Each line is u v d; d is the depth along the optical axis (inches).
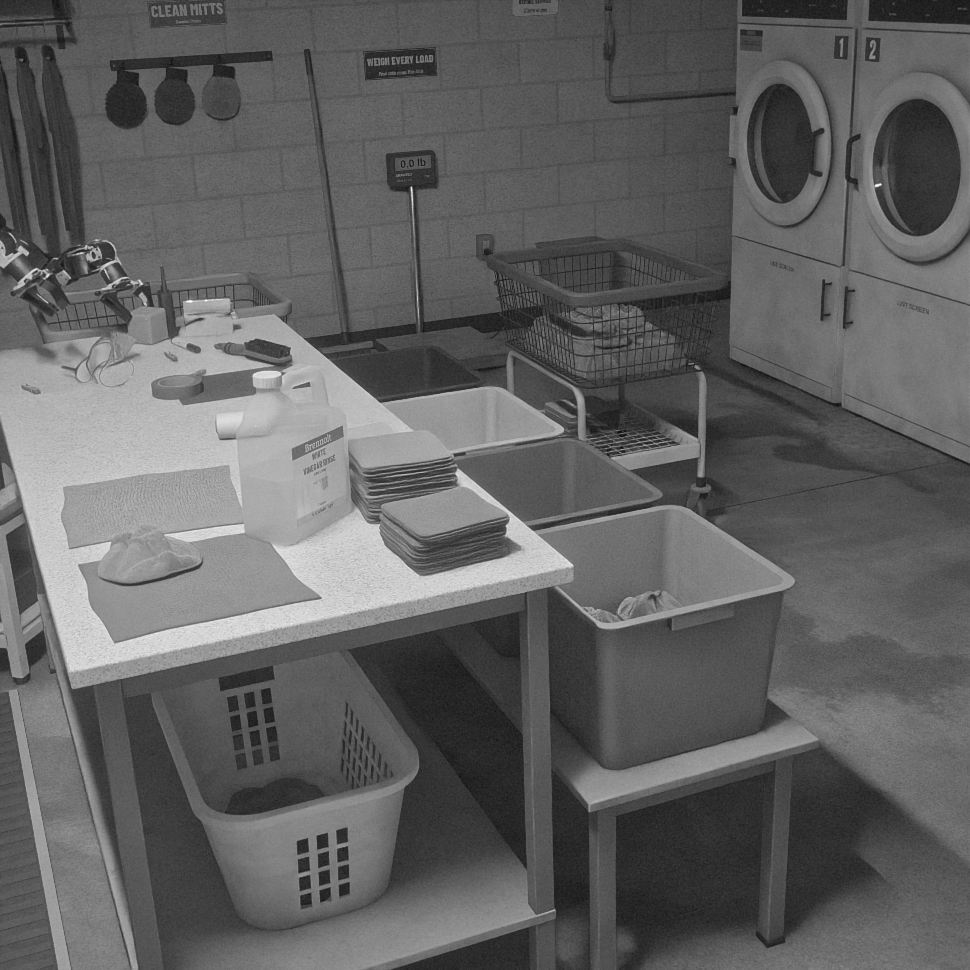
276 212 251.14
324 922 92.29
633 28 266.94
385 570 83.07
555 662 96.66
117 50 231.72
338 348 251.00
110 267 136.01
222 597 80.05
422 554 81.52
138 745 114.40
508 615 106.62
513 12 256.42
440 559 82.32
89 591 81.41
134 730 116.70
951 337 191.75
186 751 104.10
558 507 122.51
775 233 227.48
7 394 121.37
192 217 245.51
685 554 104.90
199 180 243.92
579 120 268.69
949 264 189.69
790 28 214.14
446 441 136.52
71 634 76.44
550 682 98.65
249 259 251.97
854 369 213.61
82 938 105.92
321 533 88.88
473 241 268.11
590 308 179.45
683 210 284.16
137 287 137.76
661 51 270.81
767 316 233.75
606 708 90.49
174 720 103.04
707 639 91.12
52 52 214.32
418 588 80.50
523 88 262.08
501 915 92.33
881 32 194.56
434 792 106.38
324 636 79.42
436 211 263.15
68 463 103.48
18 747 132.19
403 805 104.87
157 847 100.90
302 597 79.56
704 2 271.05
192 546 84.86
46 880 112.43
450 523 82.73
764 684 94.90
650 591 101.72
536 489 121.19
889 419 208.05
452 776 108.39
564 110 266.79
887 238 197.46
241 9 237.43
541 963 93.84
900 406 204.72
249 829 85.59
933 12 183.82
